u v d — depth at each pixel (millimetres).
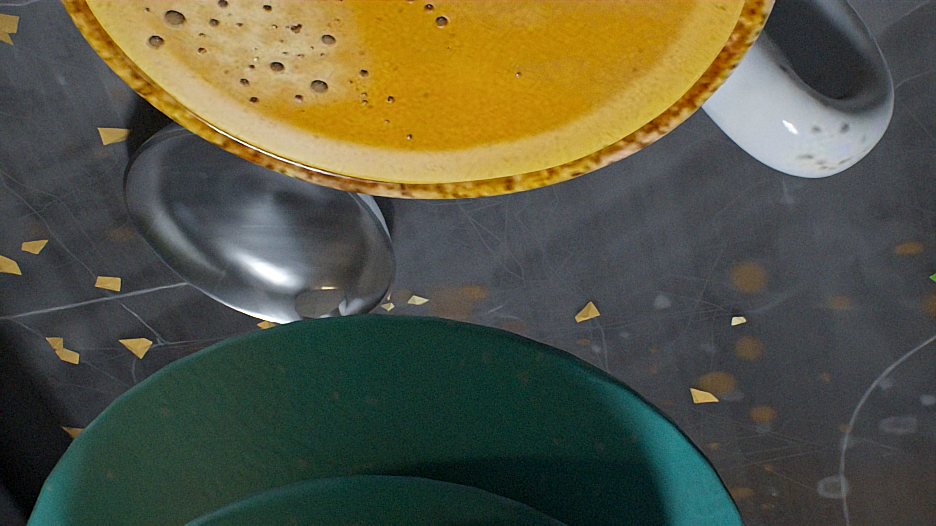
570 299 278
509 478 85
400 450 85
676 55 190
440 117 197
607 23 188
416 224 270
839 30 210
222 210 268
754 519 310
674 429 88
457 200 266
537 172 200
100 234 276
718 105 198
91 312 288
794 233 266
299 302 277
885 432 293
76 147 265
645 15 187
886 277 270
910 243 265
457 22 189
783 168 200
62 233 276
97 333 291
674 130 254
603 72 192
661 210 265
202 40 193
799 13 212
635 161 259
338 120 199
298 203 267
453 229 270
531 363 86
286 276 277
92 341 292
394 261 263
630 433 87
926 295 272
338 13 189
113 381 298
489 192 202
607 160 198
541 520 82
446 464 85
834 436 295
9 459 314
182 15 192
